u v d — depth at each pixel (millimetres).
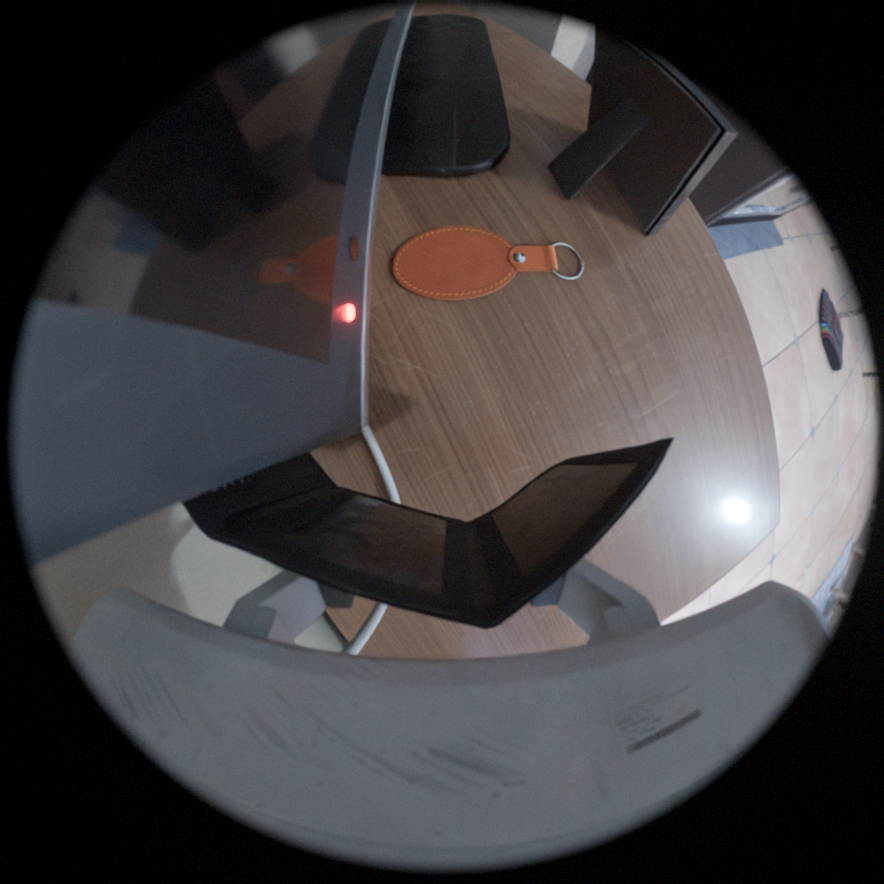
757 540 218
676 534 218
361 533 99
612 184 188
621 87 87
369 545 90
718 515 216
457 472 216
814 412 786
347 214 91
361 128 85
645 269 197
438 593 71
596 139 135
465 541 120
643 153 124
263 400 56
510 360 208
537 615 227
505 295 203
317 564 68
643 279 198
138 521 121
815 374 766
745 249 725
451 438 214
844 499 823
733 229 718
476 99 167
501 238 193
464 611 65
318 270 75
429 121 171
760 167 268
